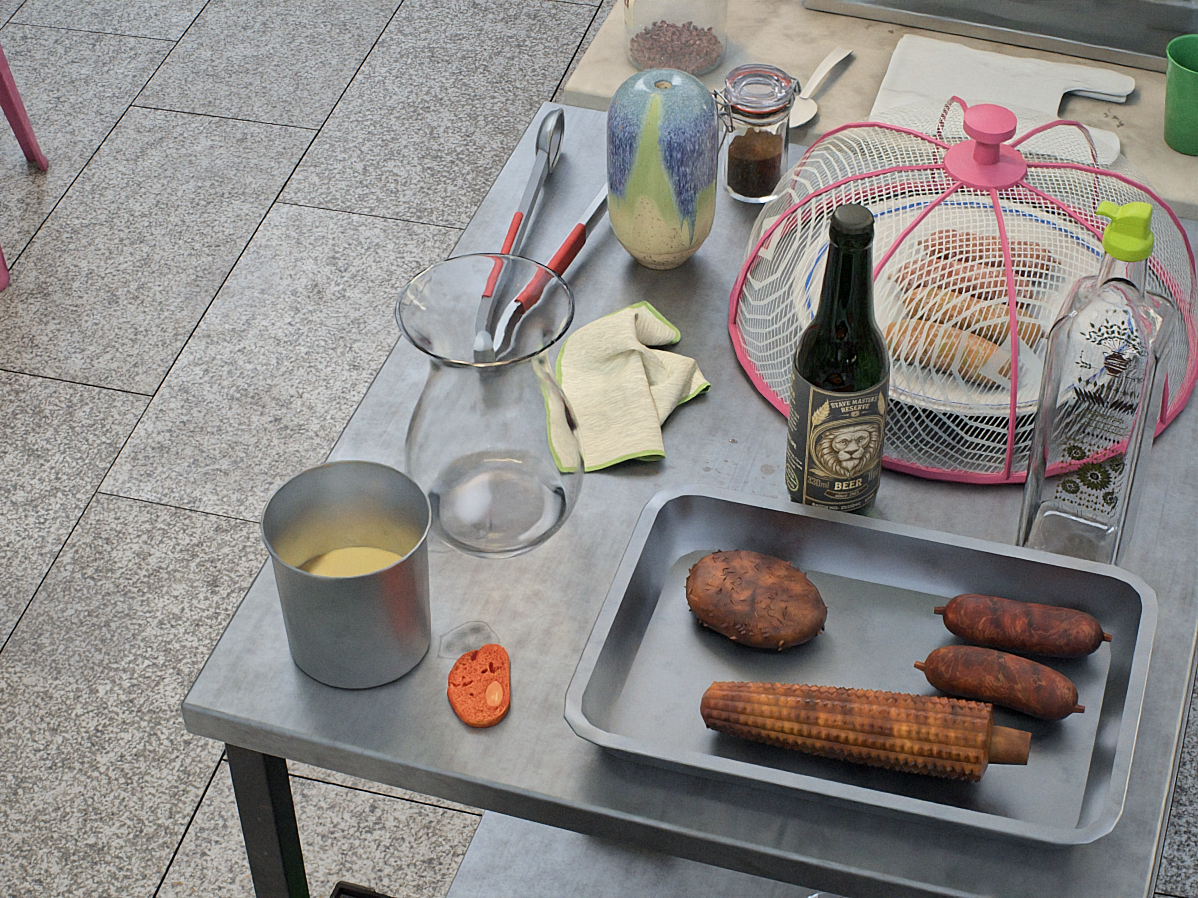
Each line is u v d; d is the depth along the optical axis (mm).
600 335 1570
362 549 1408
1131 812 1293
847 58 1912
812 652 1389
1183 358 1591
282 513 1356
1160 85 1885
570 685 1326
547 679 1376
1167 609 1412
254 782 1421
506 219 1715
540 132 1738
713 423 1544
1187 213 1771
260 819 1447
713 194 1626
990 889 1256
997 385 1557
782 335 1527
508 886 1998
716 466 1513
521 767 1326
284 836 1465
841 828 1290
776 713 1306
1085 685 1365
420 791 1343
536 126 1805
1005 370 1541
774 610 1380
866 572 1433
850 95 1871
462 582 1437
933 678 1346
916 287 1610
